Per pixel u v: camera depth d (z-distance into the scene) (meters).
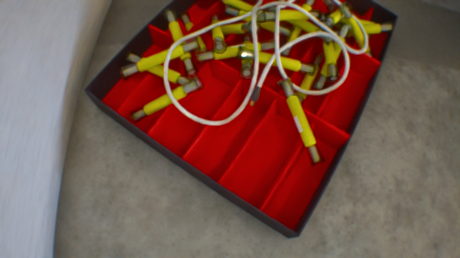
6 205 0.277
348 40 0.523
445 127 0.457
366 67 0.466
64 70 0.421
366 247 0.380
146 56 0.506
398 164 0.430
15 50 0.287
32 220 0.331
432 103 0.477
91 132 0.454
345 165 0.431
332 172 0.368
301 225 0.350
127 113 0.442
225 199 0.413
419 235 0.381
